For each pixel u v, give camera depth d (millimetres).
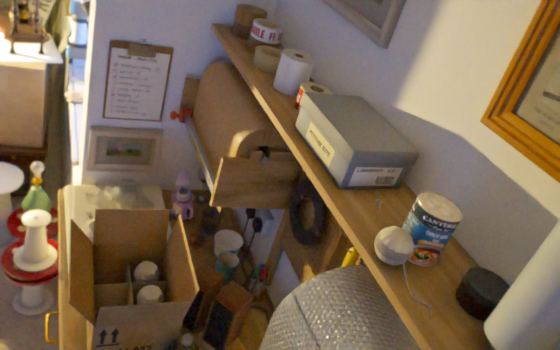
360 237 944
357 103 1240
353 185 1079
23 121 2810
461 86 1032
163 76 1869
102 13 1674
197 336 1580
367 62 1336
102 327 1260
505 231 925
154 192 2056
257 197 1594
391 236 871
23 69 2645
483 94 980
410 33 1182
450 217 881
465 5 1029
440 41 1091
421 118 1139
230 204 1570
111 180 2074
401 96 1205
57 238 2928
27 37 2696
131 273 1606
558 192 832
